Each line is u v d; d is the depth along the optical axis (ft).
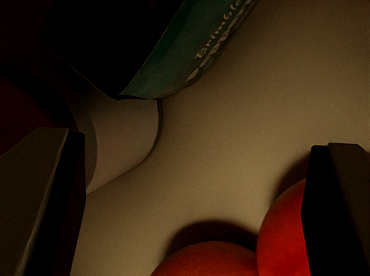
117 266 1.572
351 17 1.242
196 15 1.114
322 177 0.304
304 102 1.313
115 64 1.276
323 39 1.271
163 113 1.435
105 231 1.562
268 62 1.322
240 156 1.390
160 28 1.239
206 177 1.431
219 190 1.426
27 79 1.176
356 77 1.264
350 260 0.263
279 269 1.133
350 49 1.256
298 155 1.342
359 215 0.273
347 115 1.287
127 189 1.513
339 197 0.295
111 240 1.561
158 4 1.226
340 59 1.267
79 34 1.288
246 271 1.274
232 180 1.409
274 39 1.307
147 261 1.537
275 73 1.321
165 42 1.114
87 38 1.293
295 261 1.111
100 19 1.307
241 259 1.294
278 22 1.296
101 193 1.542
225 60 1.354
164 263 1.328
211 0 1.110
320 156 0.317
